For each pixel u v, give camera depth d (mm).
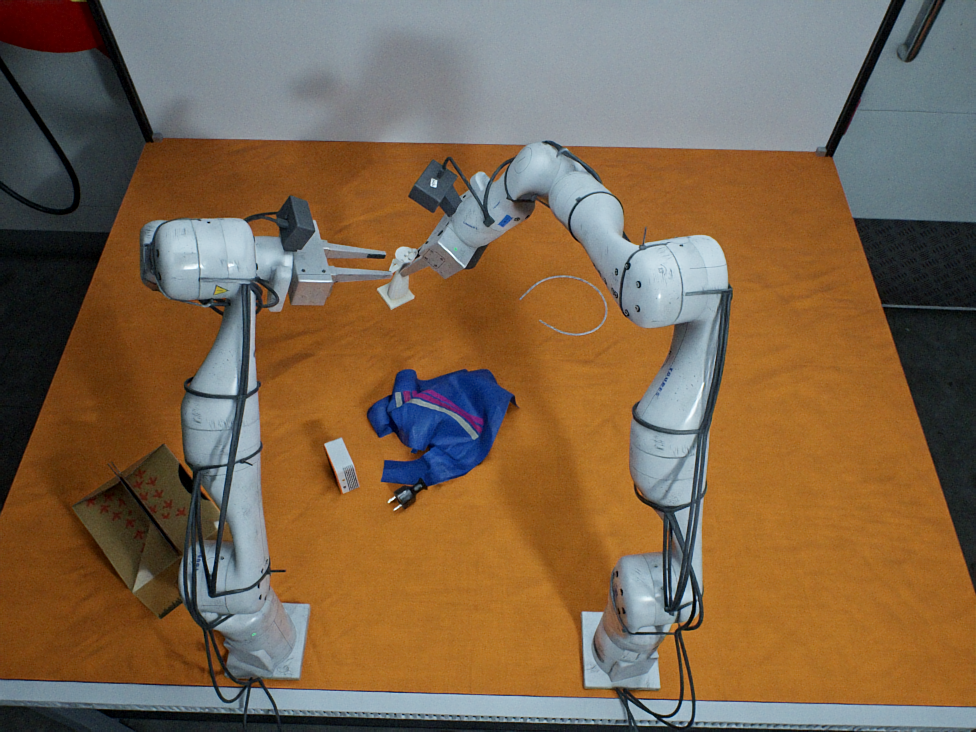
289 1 1688
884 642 1305
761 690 1262
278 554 1386
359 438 1516
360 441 1512
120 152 2429
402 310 1690
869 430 1530
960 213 2337
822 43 1734
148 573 1222
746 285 1733
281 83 1856
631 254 843
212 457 953
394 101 1890
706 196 1886
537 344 1641
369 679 1270
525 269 1756
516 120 1926
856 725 1239
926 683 1269
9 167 2497
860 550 1394
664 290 819
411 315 1682
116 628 1313
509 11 1694
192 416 943
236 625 1100
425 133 1965
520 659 1288
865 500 1448
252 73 1836
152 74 1844
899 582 1362
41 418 1537
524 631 1313
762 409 1556
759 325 1671
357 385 1583
